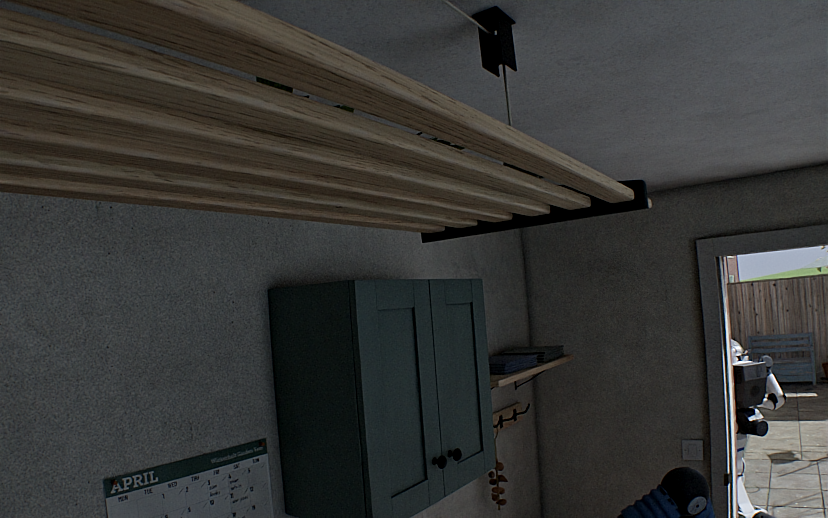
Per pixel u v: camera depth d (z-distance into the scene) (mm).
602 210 678
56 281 970
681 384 2178
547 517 2526
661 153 1597
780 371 8515
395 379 1298
